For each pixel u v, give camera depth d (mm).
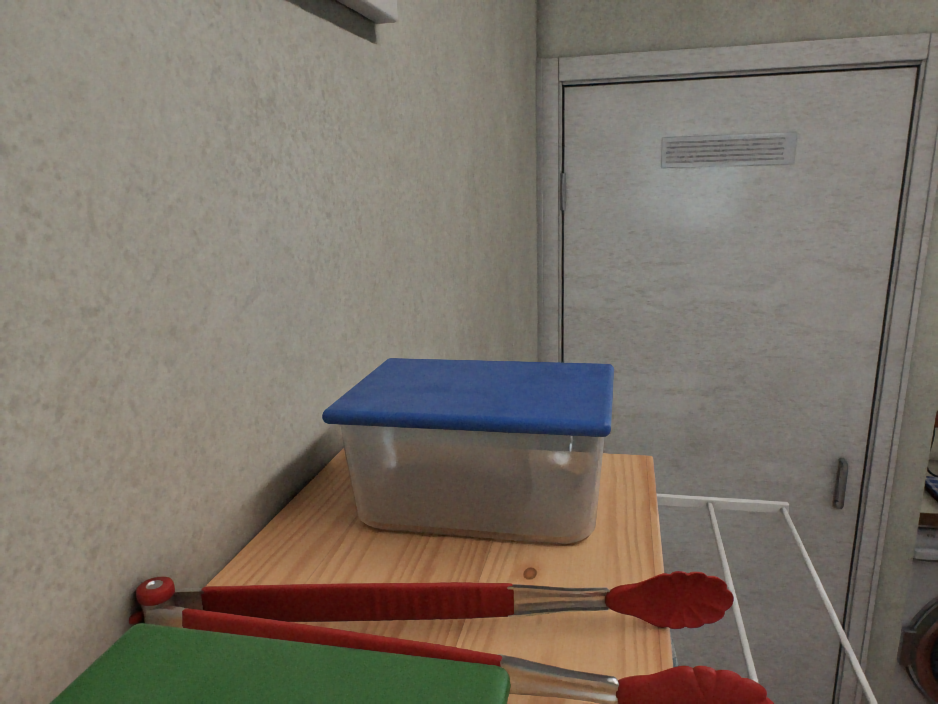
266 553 388
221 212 369
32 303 252
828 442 1748
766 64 1533
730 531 1868
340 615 315
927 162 1521
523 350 1539
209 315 361
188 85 339
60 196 264
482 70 1024
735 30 1538
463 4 896
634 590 308
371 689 174
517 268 1418
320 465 501
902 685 2082
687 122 1611
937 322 1616
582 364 455
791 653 1930
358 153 557
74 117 269
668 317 1745
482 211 1051
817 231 1618
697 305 1722
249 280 399
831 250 1623
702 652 1987
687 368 1770
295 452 462
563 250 1755
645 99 1617
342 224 529
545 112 1657
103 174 285
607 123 1648
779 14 1512
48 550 262
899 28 1473
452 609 313
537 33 1624
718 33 1546
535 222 1688
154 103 315
